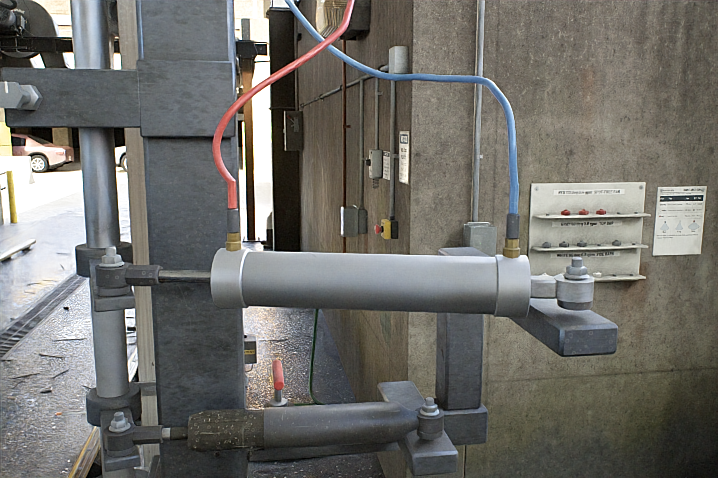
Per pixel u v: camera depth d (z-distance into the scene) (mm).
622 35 2486
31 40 8529
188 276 565
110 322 759
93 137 722
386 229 2652
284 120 7520
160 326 737
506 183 2510
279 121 8105
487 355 2617
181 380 751
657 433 2806
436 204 2479
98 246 742
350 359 4125
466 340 827
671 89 2554
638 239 2626
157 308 733
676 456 2842
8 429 3571
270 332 5274
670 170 2611
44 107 668
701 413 2825
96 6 703
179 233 723
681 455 2845
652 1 2482
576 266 529
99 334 760
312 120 6260
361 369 3700
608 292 2657
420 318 2545
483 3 2346
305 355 4742
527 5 2408
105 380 768
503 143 2481
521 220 2545
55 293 6506
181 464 768
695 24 2525
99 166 728
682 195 2635
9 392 4071
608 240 2605
